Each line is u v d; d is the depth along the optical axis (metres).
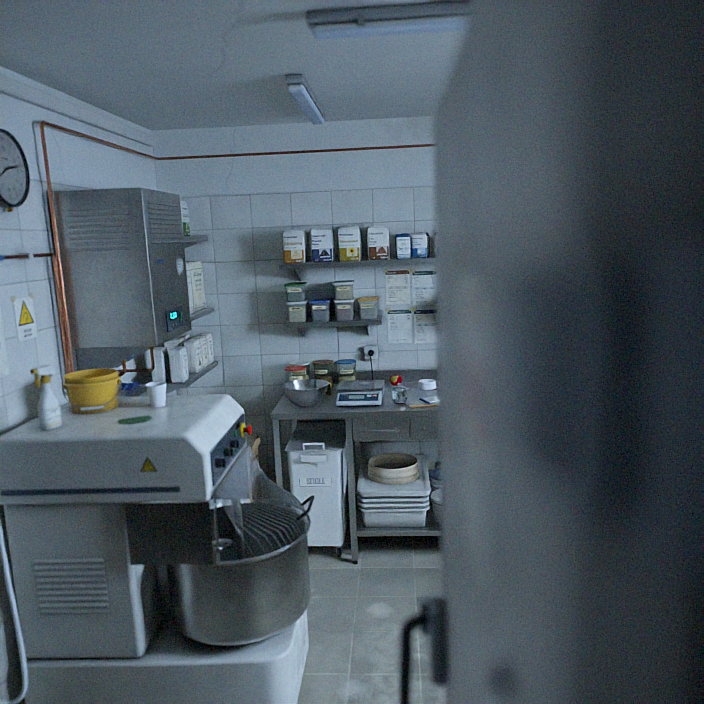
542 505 0.341
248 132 3.984
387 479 3.752
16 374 2.522
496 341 0.482
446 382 1.003
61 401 2.847
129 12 1.977
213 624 2.341
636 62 0.260
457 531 0.886
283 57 2.518
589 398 0.257
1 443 2.241
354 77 2.880
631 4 0.256
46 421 2.311
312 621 3.201
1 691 2.385
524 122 0.358
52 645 2.392
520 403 0.317
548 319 0.276
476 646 0.691
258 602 2.346
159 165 4.051
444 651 1.197
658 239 0.271
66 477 2.249
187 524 2.259
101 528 2.297
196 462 2.210
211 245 4.118
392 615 3.222
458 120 0.709
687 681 0.306
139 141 3.759
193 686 2.372
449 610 1.103
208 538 2.263
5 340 2.460
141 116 3.571
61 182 2.907
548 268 0.311
